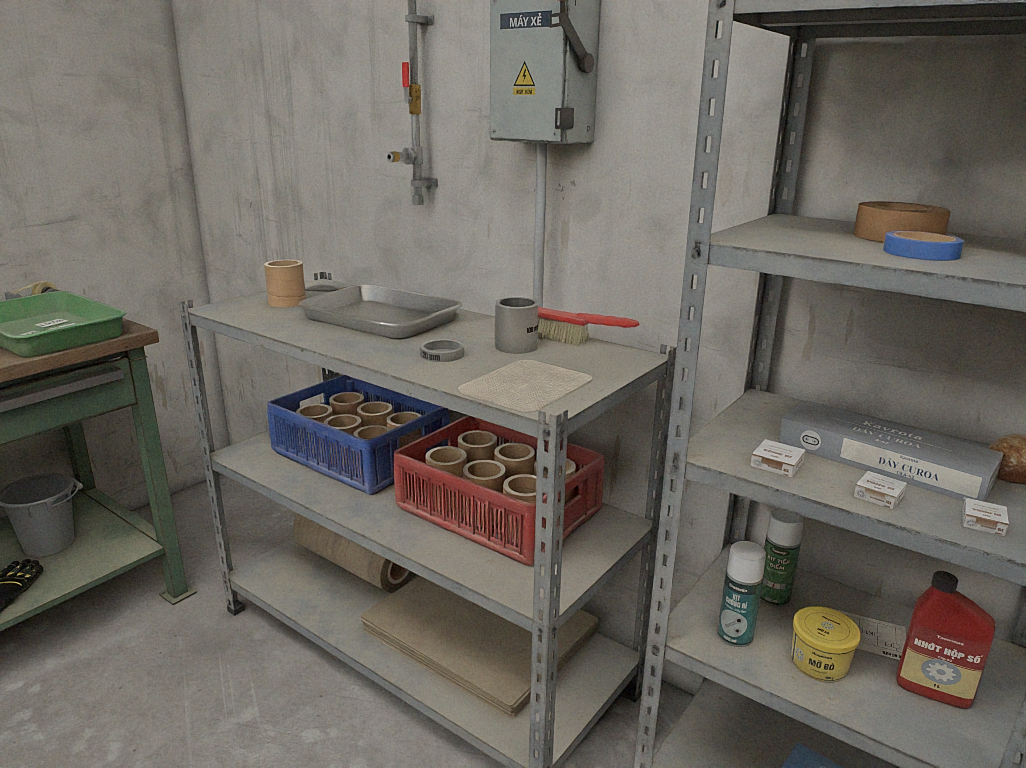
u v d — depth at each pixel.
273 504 2.733
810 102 1.319
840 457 1.198
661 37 1.447
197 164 2.531
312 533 2.136
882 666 1.286
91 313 1.979
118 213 2.391
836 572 1.545
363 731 1.751
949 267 0.940
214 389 2.836
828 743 1.588
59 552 2.093
